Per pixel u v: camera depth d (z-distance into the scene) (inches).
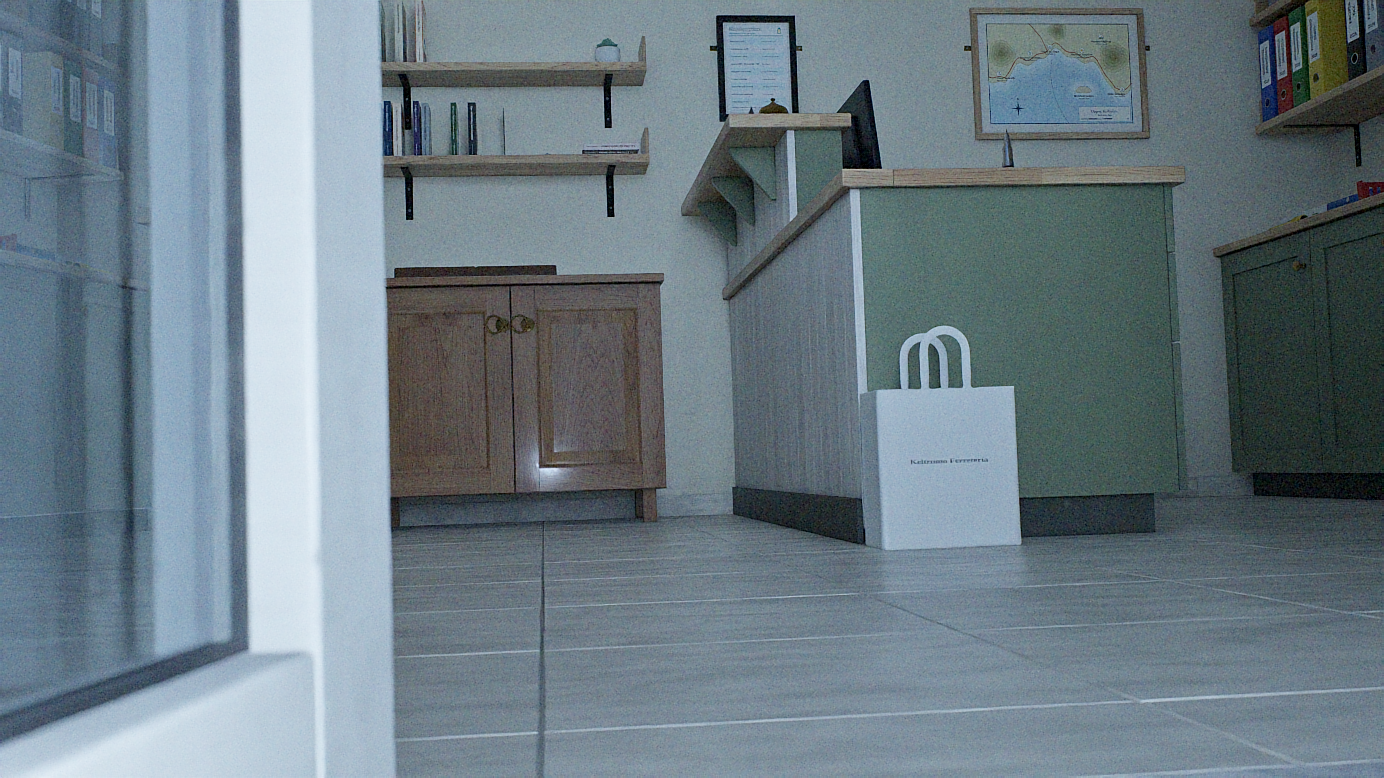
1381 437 151.45
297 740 14.79
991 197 109.05
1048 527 108.32
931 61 184.06
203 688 12.96
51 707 11.17
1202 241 186.51
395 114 170.02
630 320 160.57
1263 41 183.82
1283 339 170.90
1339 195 187.24
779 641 50.29
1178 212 186.41
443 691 41.32
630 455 159.58
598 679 42.66
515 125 177.71
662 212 179.03
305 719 15.08
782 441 141.43
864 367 107.18
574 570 88.62
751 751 31.26
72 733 10.84
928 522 98.87
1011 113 184.35
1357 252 154.97
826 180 134.56
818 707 36.55
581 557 101.27
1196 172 187.02
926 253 108.22
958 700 36.92
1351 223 155.45
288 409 15.82
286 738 14.44
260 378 15.85
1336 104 171.25
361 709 17.25
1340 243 157.70
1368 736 30.71
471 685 42.31
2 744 10.36
